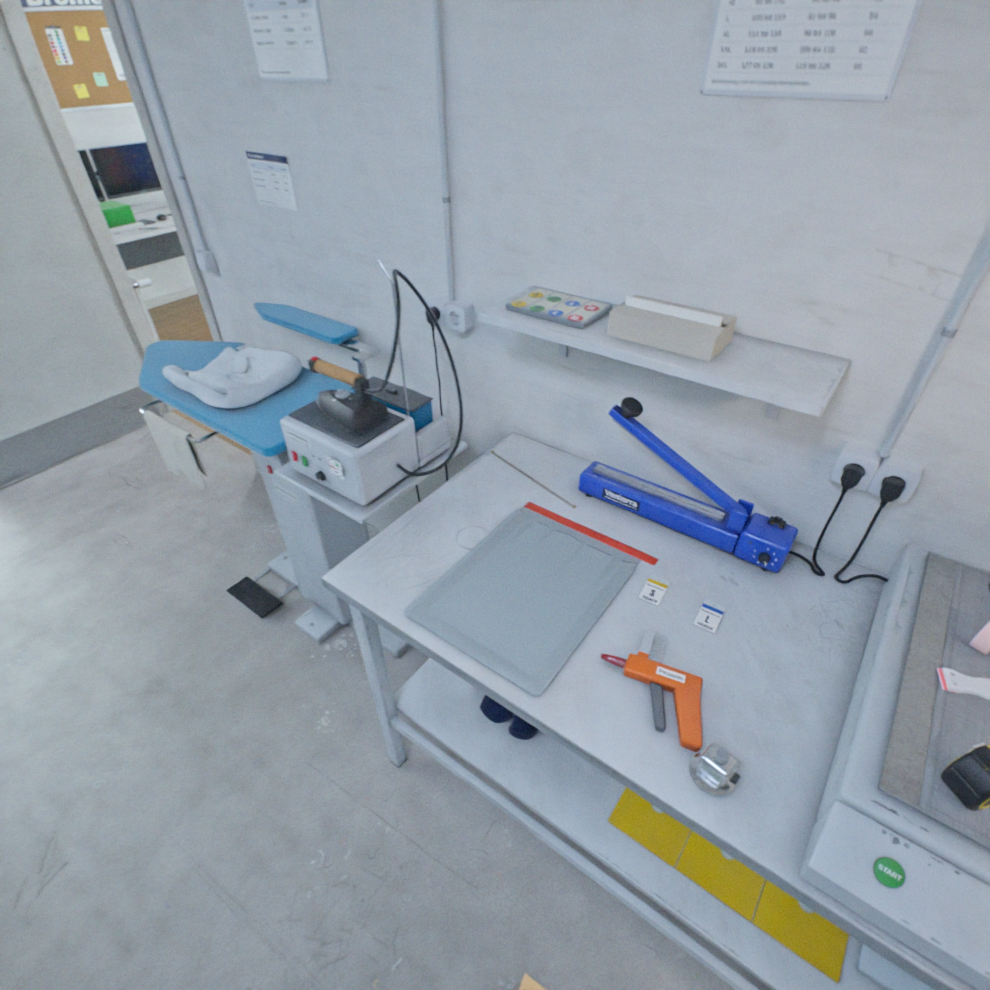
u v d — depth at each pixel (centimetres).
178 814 166.7
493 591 119.7
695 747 91.1
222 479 294.6
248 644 213.7
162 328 453.2
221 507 276.9
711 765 86.1
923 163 86.3
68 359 291.9
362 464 132.9
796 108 91.9
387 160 146.1
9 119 240.2
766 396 97.6
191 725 188.4
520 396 161.4
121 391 318.6
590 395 146.6
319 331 182.2
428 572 124.2
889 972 112.0
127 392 321.3
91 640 215.8
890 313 98.7
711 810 85.3
